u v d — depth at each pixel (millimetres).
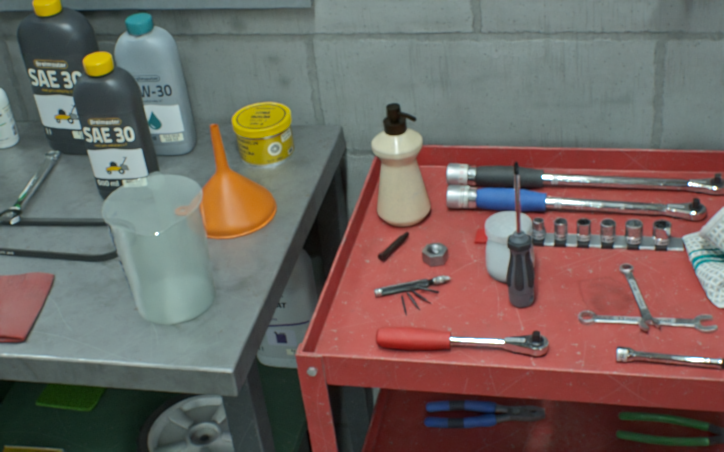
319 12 1683
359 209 1608
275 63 1749
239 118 1694
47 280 1504
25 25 1673
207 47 1760
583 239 1519
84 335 1411
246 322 1398
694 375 1304
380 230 1606
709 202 1576
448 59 1681
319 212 1814
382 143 1545
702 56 1596
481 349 1379
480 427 1747
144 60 1659
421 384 1342
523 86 1681
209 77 1789
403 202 1579
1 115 1795
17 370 1406
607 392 1288
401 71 1710
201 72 1787
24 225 1633
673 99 1643
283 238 1536
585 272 1479
